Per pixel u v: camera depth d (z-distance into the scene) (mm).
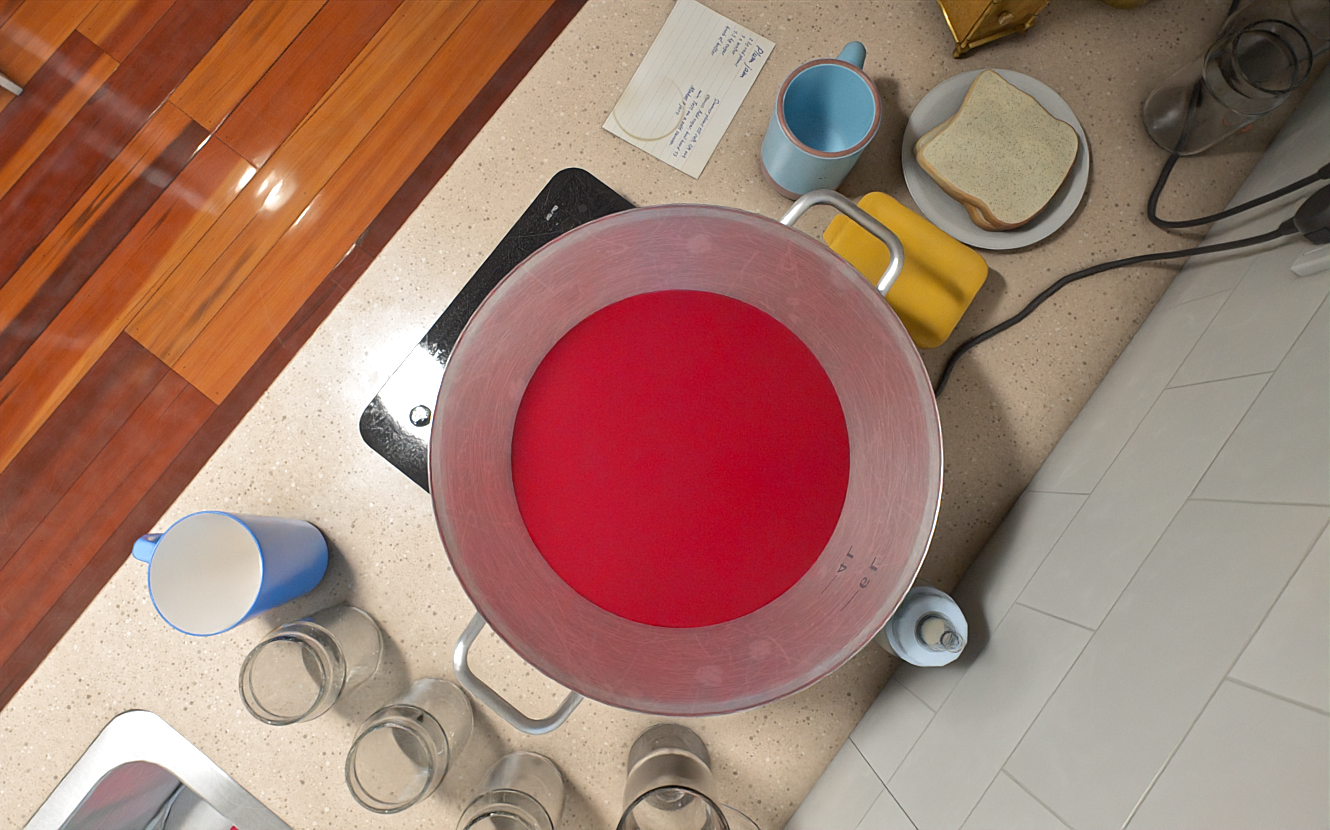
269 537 550
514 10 1649
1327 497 360
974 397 659
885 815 505
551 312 515
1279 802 285
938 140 641
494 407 510
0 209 1602
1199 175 679
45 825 620
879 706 617
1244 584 369
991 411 657
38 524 1535
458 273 669
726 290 540
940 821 451
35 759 627
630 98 685
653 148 681
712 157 680
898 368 475
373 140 1619
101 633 637
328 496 649
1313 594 332
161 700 632
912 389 469
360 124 1622
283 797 624
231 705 632
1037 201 639
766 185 678
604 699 440
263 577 529
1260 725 312
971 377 660
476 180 678
